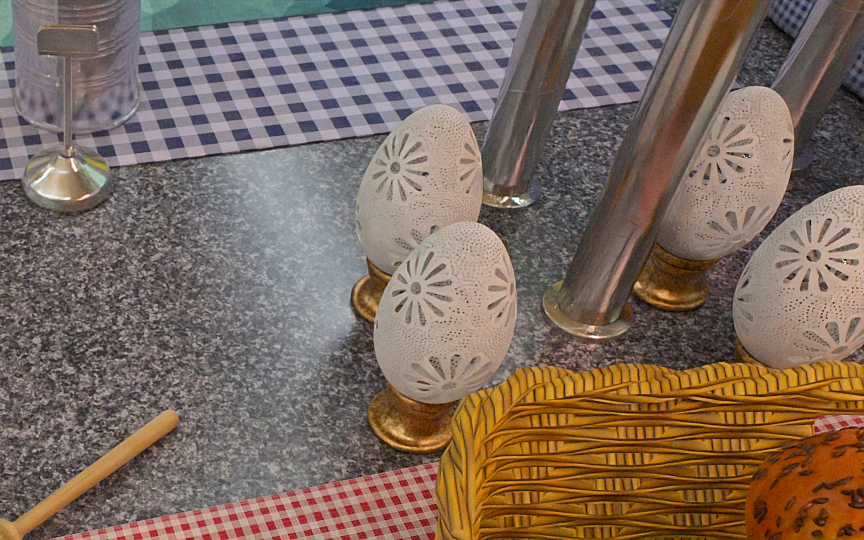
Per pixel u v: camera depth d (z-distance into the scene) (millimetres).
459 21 738
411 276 444
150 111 679
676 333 549
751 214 537
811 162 629
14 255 598
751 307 474
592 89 683
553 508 440
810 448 357
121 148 655
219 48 724
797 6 698
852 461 340
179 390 532
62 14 609
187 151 651
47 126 666
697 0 429
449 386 492
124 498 491
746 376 396
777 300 461
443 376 497
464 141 482
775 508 350
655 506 439
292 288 576
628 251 510
